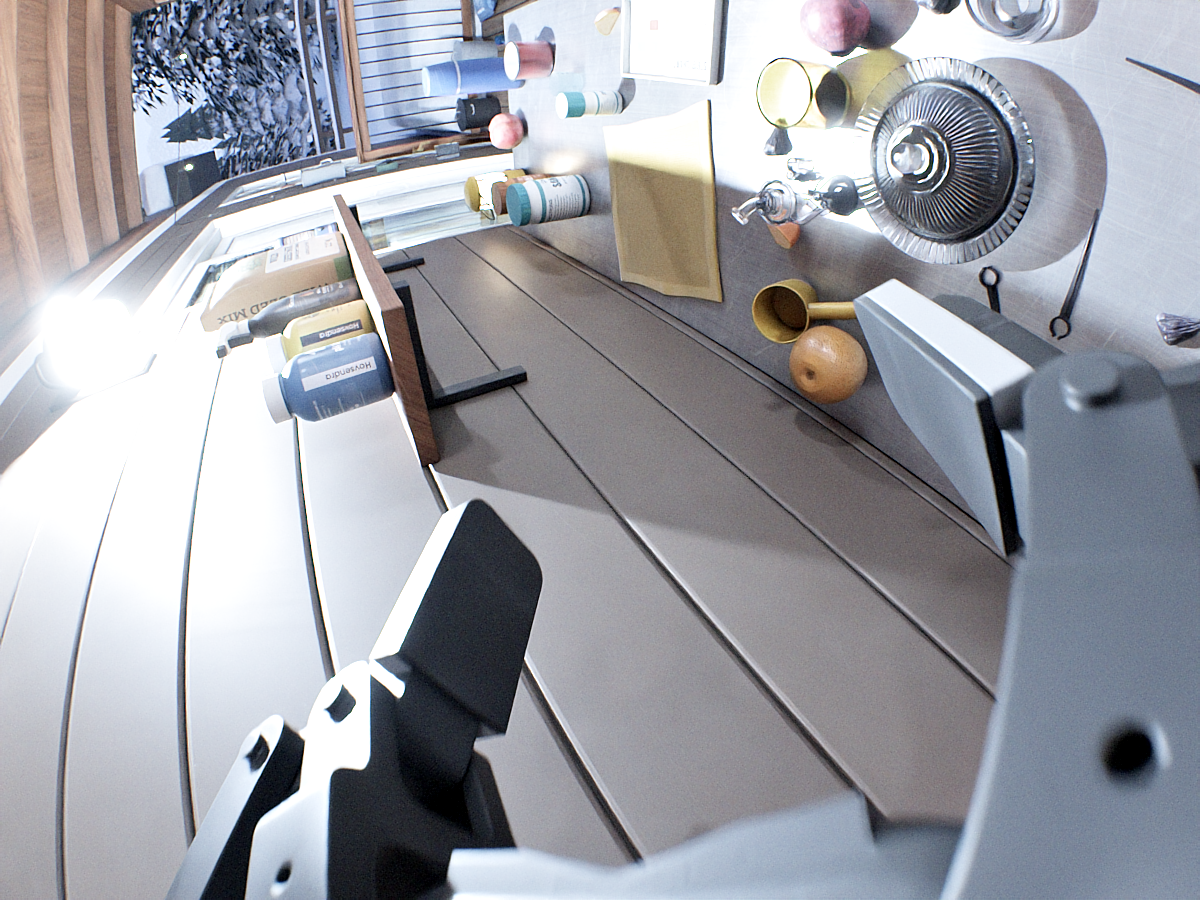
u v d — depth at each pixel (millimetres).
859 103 460
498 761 341
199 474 605
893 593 447
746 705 373
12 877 170
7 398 846
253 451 641
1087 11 225
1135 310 297
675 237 829
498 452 629
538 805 315
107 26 1803
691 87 664
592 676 399
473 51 3125
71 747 287
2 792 225
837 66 460
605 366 787
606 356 815
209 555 490
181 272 1645
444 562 79
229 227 2383
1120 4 198
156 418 721
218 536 513
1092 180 292
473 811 57
